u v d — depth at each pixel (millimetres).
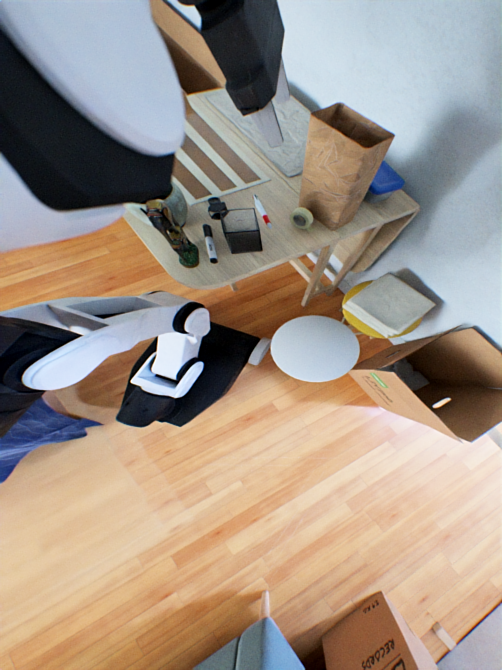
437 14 385
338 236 525
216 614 863
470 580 954
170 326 577
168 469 988
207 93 626
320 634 869
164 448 1010
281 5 571
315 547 947
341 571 930
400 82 484
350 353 740
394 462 1065
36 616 824
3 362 280
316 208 502
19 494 923
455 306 756
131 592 863
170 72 103
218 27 187
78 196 90
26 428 784
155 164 114
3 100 67
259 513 967
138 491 957
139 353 1122
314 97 664
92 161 90
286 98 291
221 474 998
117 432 1015
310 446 1058
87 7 74
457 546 986
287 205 541
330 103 637
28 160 76
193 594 875
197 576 891
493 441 1126
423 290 822
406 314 737
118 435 1011
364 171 380
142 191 111
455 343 820
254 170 561
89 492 943
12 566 859
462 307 736
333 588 912
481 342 730
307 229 517
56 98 77
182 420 897
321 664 844
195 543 921
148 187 113
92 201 94
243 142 590
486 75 386
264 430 1063
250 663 647
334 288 1174
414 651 735
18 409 320
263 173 560
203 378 950
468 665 825
